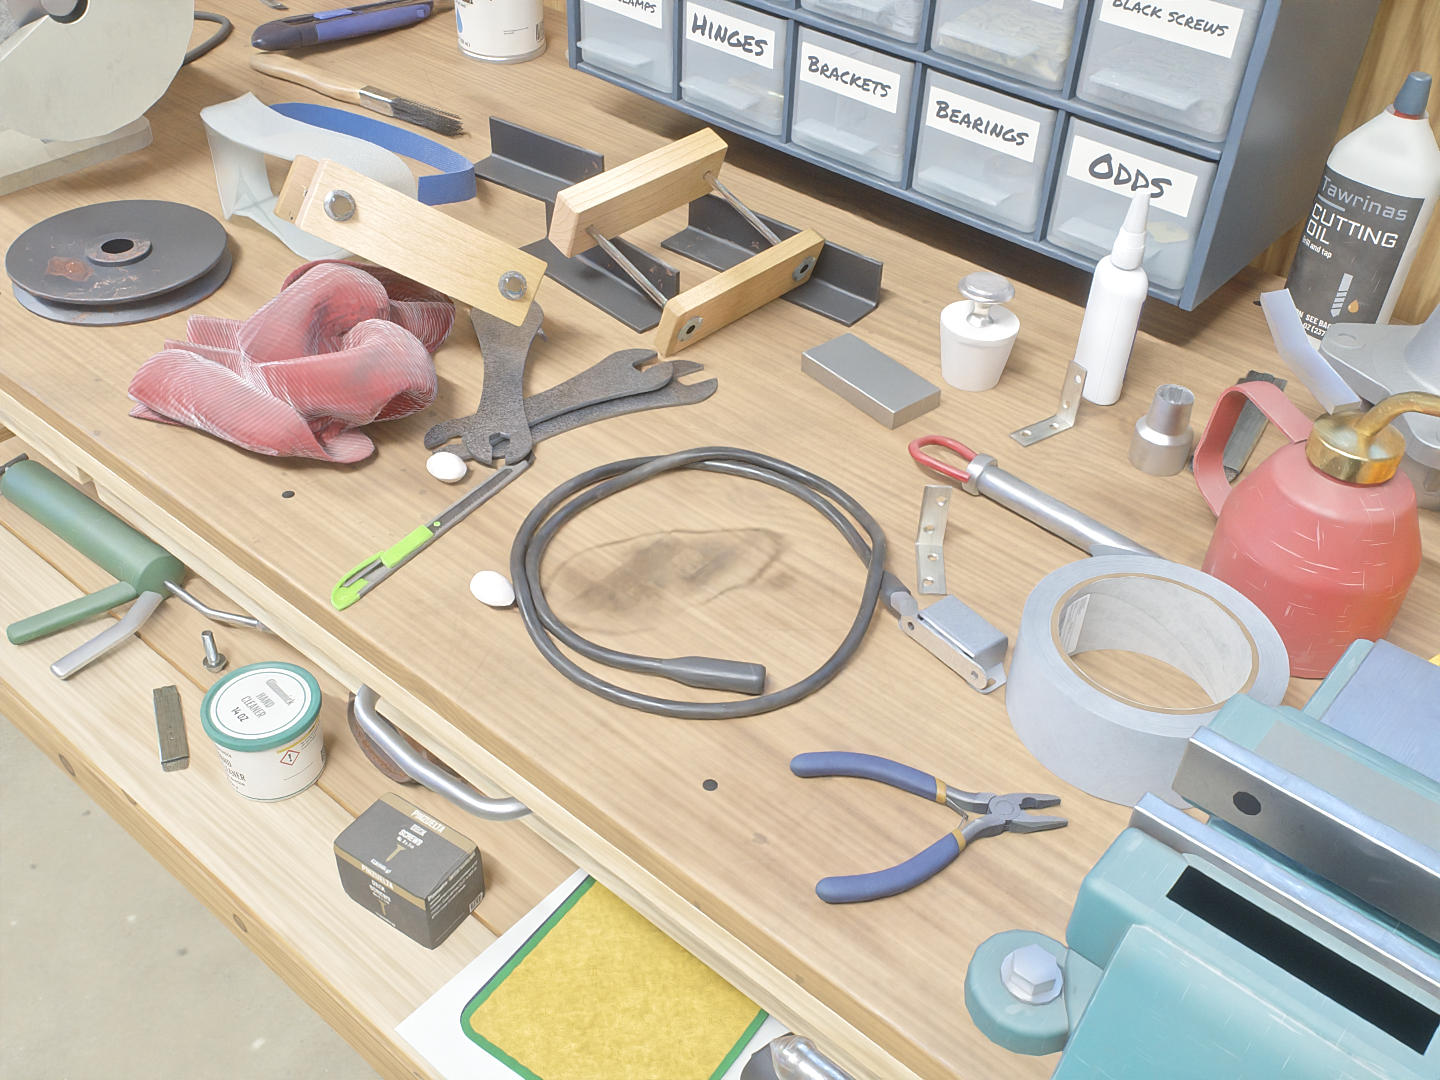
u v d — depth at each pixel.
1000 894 0.546
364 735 1.382
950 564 0.695
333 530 0.697
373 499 0.717
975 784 0.588
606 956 1.235
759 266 0.835
